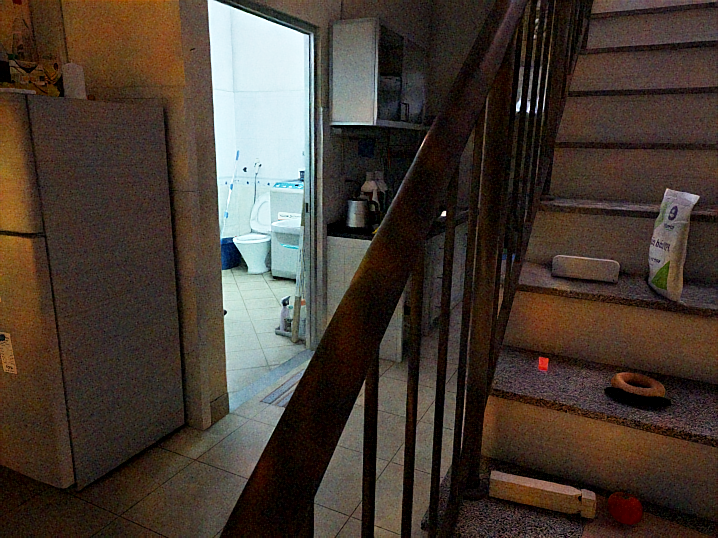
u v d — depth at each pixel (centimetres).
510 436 116.6
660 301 119.9
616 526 99.0
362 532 56.9
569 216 149.5
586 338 129.7
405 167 464.4
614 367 126.9
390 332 343.0
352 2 344.9
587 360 130.7
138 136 213.3
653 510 104.1
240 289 506.5
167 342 241.4
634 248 143.9
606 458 108.3
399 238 51.9
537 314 133.8
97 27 236.4
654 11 214.1
